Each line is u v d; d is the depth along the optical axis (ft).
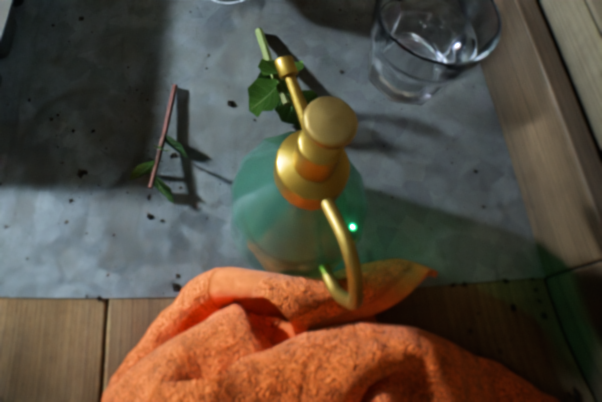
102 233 1.216
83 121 1.372
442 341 0.990
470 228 1.229
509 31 1.333
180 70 1.460
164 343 0.989
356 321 1.002
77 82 1.436
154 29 1.536
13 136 1.346
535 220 1.212
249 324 0.992
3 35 1.407
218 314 1.024
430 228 1.229
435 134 1.363
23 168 1.300
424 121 1.383
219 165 1.310
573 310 1.079
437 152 1.336
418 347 0.940
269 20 1.559
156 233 1.218
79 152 1.325
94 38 1.516
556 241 1.130
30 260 1.178
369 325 0.982
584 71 1.148
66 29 1.532
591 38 1.125
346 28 1.546
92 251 1.193
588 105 1.134
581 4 1.157
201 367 0.929
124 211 1.245
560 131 1.126
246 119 1.380
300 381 0.881
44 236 1.209
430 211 1.252
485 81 1.452
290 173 0.903
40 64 1.466
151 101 1.406
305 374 0.888
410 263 1.104
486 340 1.095
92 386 1.042
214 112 1.390
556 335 1.103
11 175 1.289
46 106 1.395
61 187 1.275
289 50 1.501
